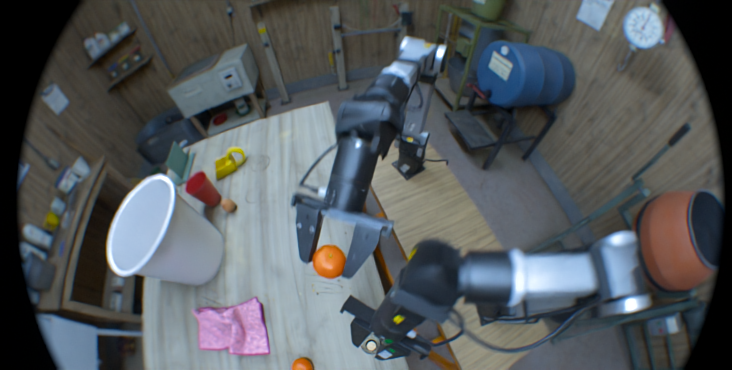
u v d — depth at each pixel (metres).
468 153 1.859
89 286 0.836
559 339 0.971
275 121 0.876
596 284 0.134
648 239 0.453
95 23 0.634
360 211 0.282
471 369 0.420
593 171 1.158
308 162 0.742
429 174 0.724
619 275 0.125
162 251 0.339
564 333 1.000
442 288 0.178
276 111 2.270
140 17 0.916
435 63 0.358
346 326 0.478
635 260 0.127
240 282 0.530
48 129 0.516
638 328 0.745
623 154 0.871
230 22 1.465
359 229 0.273
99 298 0.903
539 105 1.314
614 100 0.821
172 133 1.758
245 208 0.653
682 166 0.455
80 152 0.904
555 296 0.156
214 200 0.638
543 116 1.508
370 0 1.710
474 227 0.621
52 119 0.542
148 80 1.485
